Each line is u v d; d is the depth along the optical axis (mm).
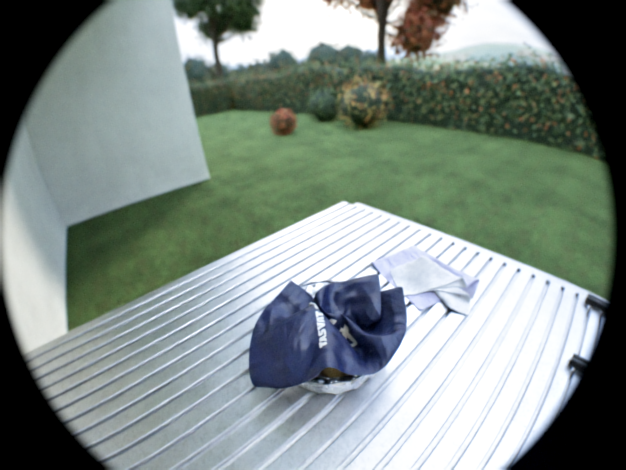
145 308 643
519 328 509
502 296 605
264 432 399
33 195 1912
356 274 708
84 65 2370
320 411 417
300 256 788
